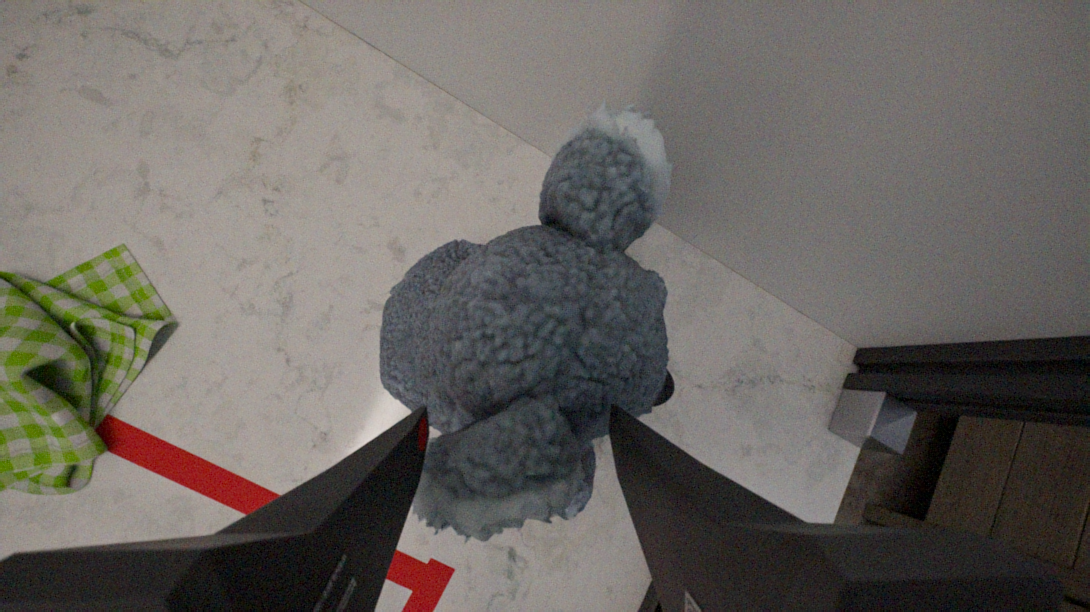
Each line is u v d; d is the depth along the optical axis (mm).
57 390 235
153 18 272
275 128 281
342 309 279
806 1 147
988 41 134
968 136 162
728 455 322
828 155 199
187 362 260
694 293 328
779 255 288
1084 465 921
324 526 69
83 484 243
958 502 1093
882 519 1242
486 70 262
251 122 278
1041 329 234
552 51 223
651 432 105
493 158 307
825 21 150
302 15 290
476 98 293
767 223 264
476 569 281
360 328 280
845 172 203
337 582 74
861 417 317
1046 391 224
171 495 252
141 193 263
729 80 189
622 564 300
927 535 50
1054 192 165
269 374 268
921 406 306
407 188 294
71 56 262
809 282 300
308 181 282
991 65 139
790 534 53
